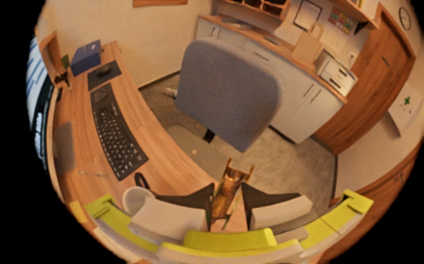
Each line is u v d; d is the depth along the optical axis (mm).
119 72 453
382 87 569
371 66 655
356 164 648
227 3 1408
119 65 492
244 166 968
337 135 1214
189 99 496
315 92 891
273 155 1121
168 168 261
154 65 1268
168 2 903
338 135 1201
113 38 661
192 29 1435
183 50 1539
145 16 821
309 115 998
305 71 889
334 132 1241
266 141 1250
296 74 952
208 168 507
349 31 685
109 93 336
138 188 127
